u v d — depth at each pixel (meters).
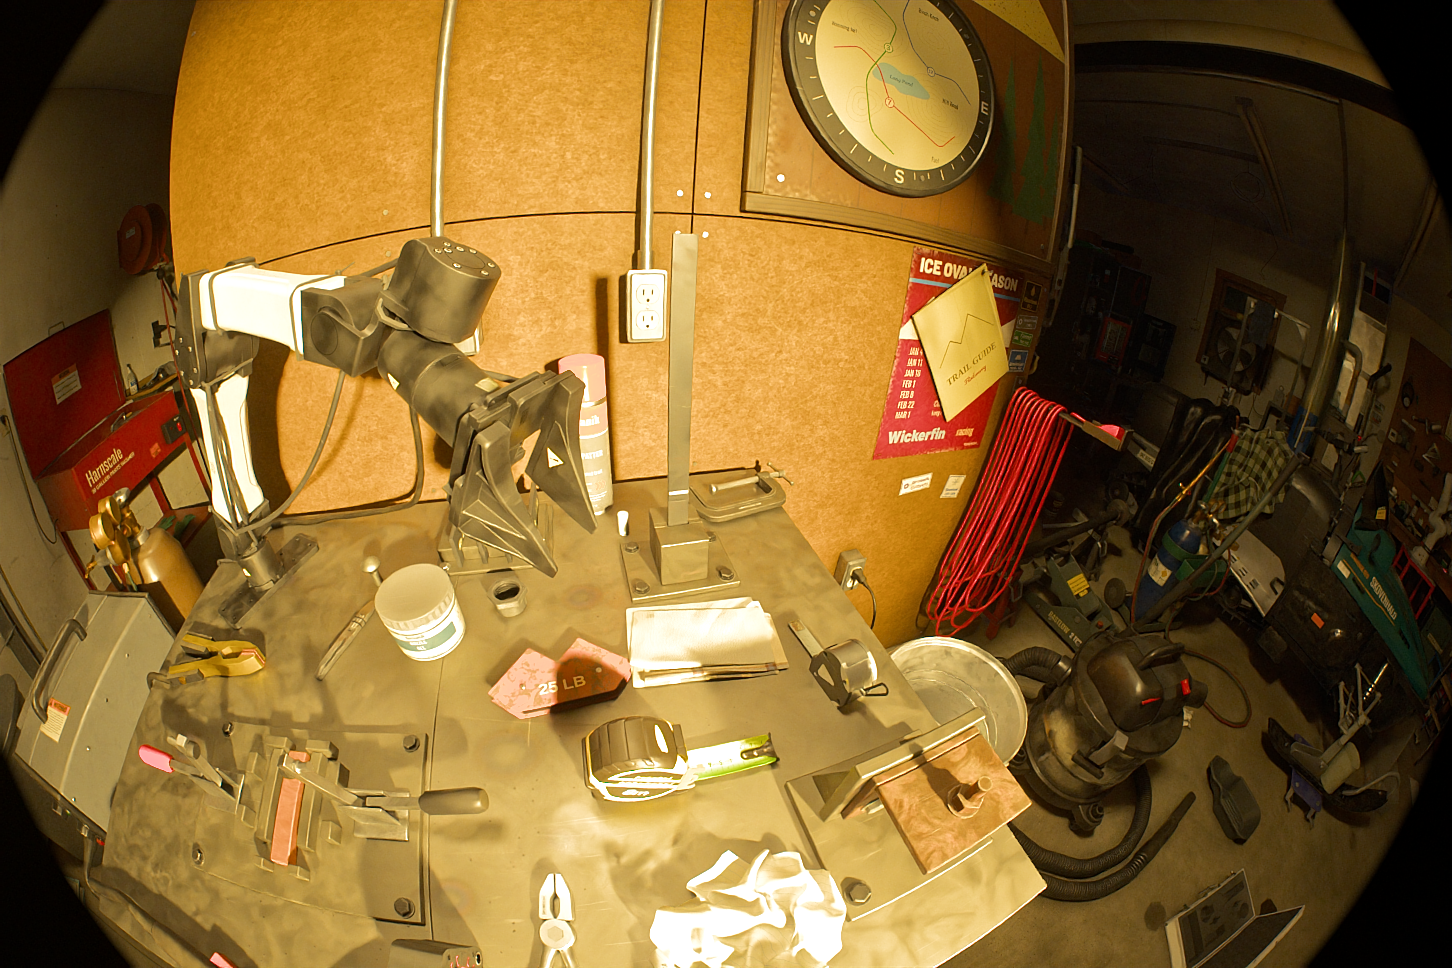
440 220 0.483
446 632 0.415
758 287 0.706
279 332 0.247
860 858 0.265
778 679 0.443
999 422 1.062
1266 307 1.555
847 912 0.225
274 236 0.405
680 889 0.251
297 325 0.239
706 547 0.534
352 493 0.646
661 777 0.295
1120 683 0.724
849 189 0.649
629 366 0.709
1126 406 3.956
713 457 0.845
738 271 0.683
